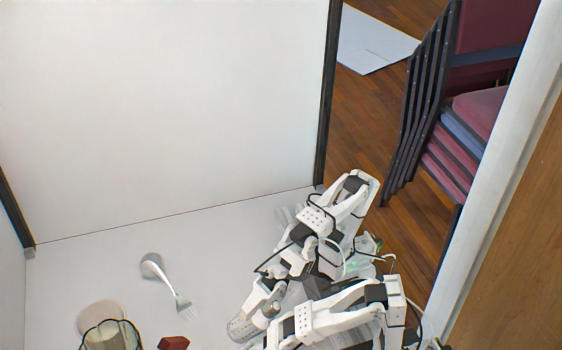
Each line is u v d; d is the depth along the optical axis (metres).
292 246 0.828
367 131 2.744
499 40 1.661
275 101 1.071
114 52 0.884
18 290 0.967
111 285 1.031
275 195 1.246
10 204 0.989
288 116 1.110
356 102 2.948
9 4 0.779
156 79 0.945
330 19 0.973
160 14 0.869
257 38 0.962
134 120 0.985
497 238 1.169
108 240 1.117
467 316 1.353
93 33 0.851
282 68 1.024
